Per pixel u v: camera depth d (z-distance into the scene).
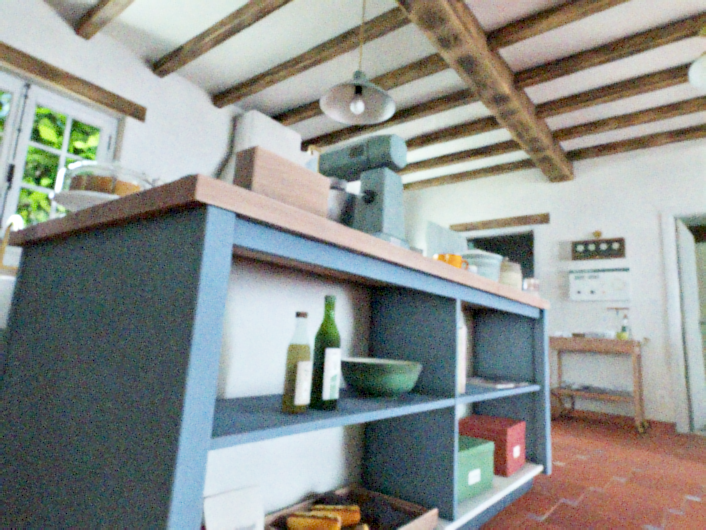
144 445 0.725
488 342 2.451
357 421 1.051
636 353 4.079
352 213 1.345
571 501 2.015
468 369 2.429
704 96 3.644
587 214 4.862
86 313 0.950
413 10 2.587
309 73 3.647
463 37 2.790
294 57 3.417
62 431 0.918
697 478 2.554
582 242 4.789
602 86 3.605
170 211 0.794
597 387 4.270
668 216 4.396
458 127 4.357
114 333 0.857
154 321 0.774
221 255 0.742
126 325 0.833
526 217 5.255
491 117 4.161
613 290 4.541
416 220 6.209
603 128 4.069
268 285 1.332
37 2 3.008
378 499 1.418
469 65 3.062
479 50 2.926
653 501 2.098
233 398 1.190
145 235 0.850
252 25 2.966
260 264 1.313
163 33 3.271
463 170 5.487
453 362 1.490
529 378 2.288
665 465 2.803
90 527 0.782
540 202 5.196
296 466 1.379
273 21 3.071
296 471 1.378
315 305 1.490
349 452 1.585
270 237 0.865
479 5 2.820
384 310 1.697
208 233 0.725
